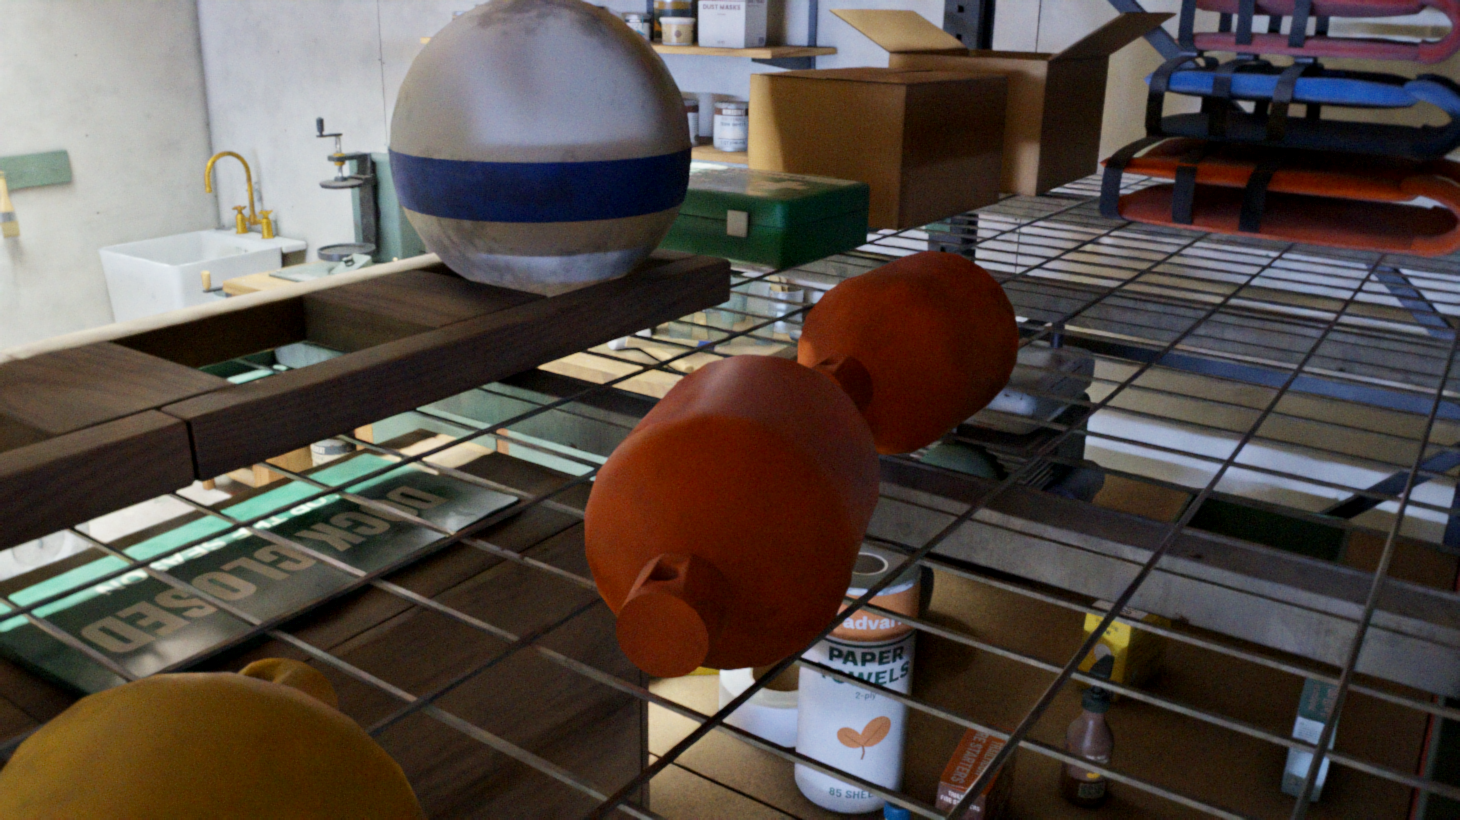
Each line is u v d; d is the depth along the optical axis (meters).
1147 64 2.763
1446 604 0.603
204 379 0.761
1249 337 1.170
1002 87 1.658
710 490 0.466
